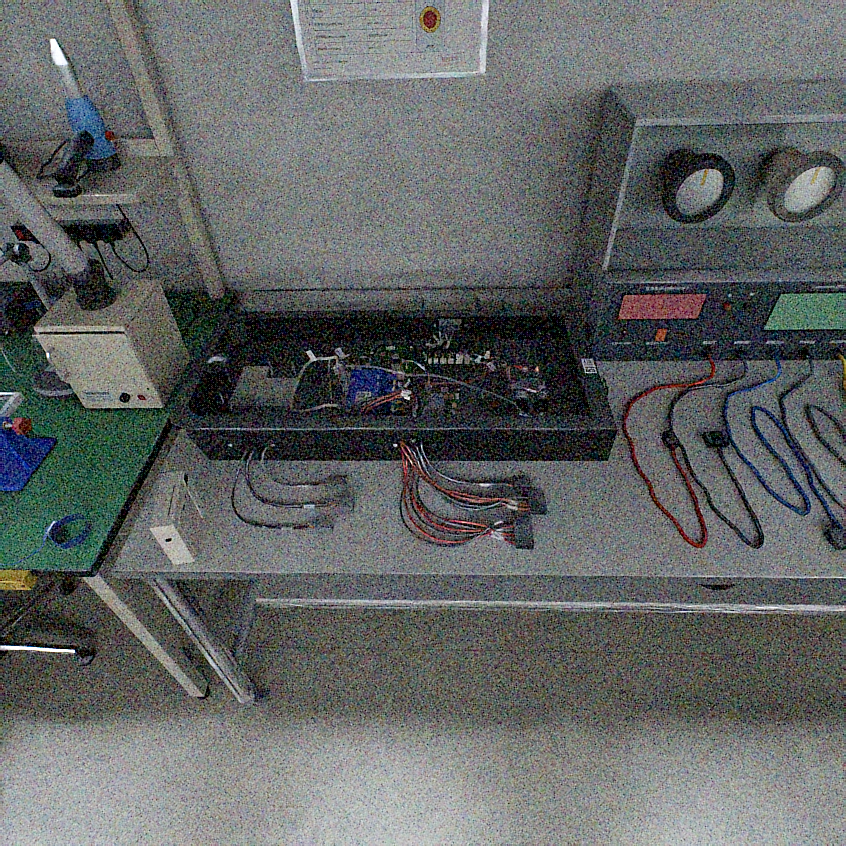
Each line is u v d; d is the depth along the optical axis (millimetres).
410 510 1078
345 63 1295
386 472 1151
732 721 1495
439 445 1133
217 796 1403
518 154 1437
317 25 1244
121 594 1150
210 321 1589
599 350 1370
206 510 1092
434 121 1386
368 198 1530
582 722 1503
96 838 1346
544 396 1246
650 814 1350
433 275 1695
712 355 1348
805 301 1254
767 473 1120
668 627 1690
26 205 980
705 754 1440
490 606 1568
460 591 1571
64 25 1264
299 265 1683
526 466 1152
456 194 1515
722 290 1242
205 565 1001
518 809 1365
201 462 1187
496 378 1359
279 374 1398
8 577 994
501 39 1260
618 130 1157
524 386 1321
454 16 1226
